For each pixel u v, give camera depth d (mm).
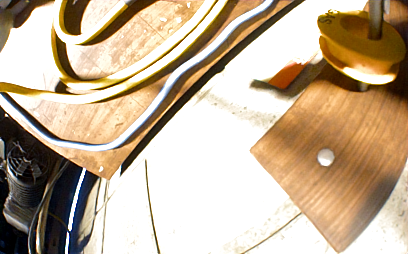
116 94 182
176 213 136
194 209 126
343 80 72
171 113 275
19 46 73
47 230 1267
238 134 144
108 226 208
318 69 116
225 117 171
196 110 223
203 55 198
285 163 78
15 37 59
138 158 267
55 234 337
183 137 205
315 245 53
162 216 145
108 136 216
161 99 210
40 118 145
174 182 165
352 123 58
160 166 203
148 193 189
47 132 161
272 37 205
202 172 147
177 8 158
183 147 192
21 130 218
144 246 131
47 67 121
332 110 71
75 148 190
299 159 73
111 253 158
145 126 234
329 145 64
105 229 210
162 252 118
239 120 154
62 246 345
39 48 99
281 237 69
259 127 132
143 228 150
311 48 131
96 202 321
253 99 157
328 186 54
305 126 80
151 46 176
